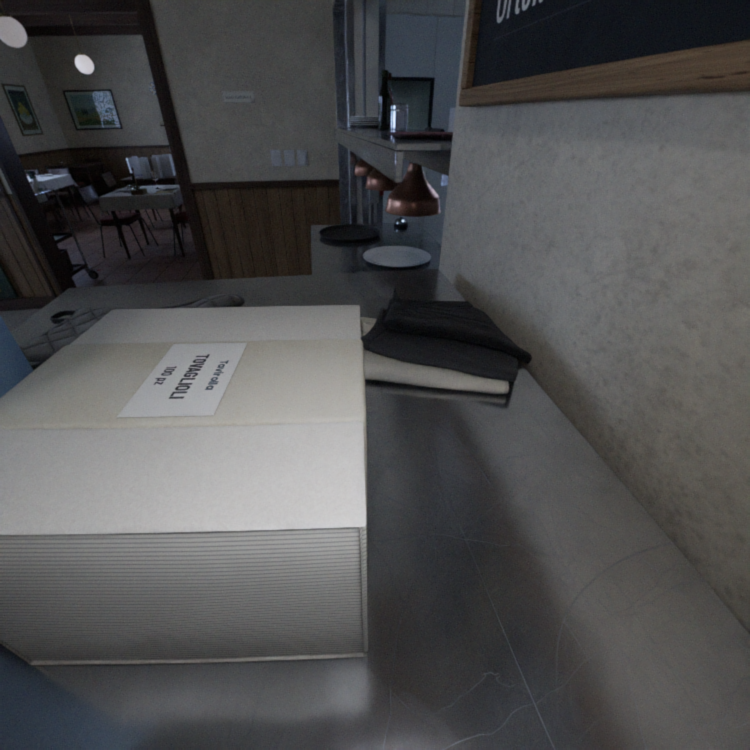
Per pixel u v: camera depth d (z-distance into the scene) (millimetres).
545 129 367
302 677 169
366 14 1836
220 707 159
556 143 353
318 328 218
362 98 2037
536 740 150
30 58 6963
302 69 2760
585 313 335
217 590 132
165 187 4625
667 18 217
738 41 175
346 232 2197
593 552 219
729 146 203
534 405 333
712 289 221
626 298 287
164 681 166
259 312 236
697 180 224
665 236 249
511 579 206
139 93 7685
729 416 217
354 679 168
